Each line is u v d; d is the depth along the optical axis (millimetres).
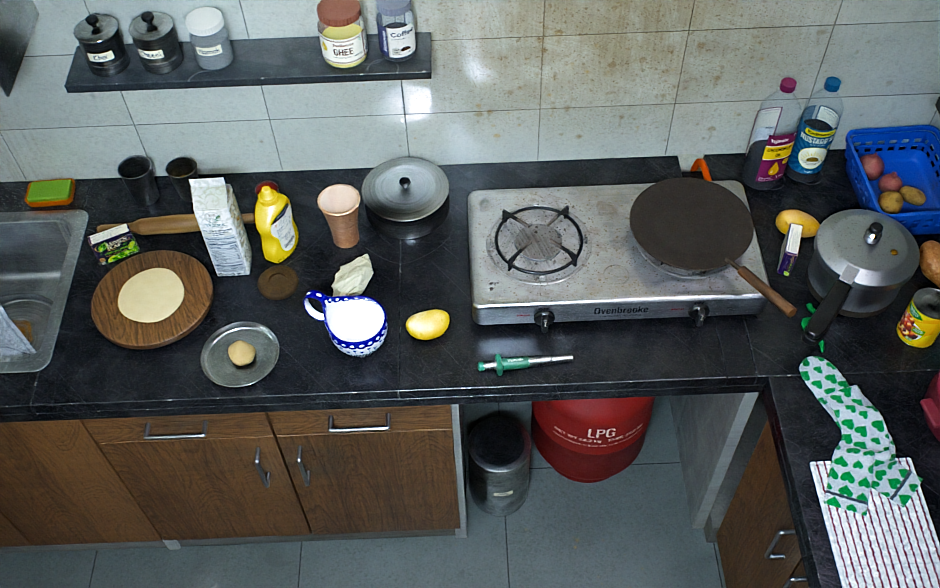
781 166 2183
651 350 1989
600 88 2145
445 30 2007
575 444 2498
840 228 1990
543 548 2623
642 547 2618
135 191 2208
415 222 2136
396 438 2150
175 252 2124
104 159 2267
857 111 2226
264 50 1980
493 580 2573
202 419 2056
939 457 1834
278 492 2344
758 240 2155
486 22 1994
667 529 2647
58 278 2364
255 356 1999
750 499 2194
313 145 2254
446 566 2599
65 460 2180
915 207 2197
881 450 1832
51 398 1952
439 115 2193
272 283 2100
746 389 1985
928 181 2238
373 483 2323
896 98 2198
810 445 1854
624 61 2087
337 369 1979
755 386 1977
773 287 2077
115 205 2258
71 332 2047
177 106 2146
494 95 2151
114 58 1916
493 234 2062
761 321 2026
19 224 2243
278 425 2087
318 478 2292
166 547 2647
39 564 2626
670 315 1995
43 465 2195
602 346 1998
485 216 2092
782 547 1976
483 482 2539
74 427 2065
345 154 2280
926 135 2230
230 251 2054
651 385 1960
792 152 2215
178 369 1987
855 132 2217
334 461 2227
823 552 1729
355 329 2024
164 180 2302
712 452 2387
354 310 2013
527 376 1959
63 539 2521
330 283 2109
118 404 1950
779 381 1939
